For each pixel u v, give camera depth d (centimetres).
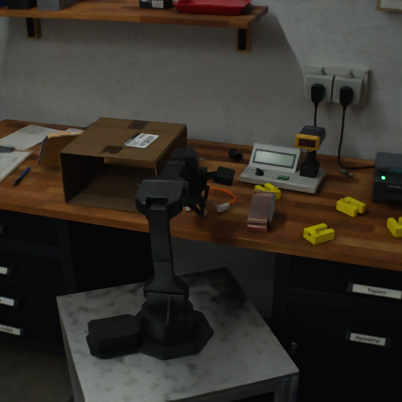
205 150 224.2
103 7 201.6
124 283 242.4
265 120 226.4
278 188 198.4
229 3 200.9
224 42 216.0
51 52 237.1
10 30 237.1
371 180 203.3
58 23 230.3
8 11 201.2
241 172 208.5
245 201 191.0
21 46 239.3
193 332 161.7
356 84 201.1
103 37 227.6
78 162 194.5
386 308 173.1
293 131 225.3
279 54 212.9
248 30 208.0
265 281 260.4
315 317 181.7
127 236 238.0
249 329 164.7
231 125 231.0
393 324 175.1
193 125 234.9
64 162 185.2
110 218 182.2
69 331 163.8
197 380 148.1
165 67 226.5
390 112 211.0
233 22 182.2
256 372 150.4
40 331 219.7
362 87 206.3
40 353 249.7
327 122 219.8
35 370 240.9
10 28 236.7
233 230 176.2
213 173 173.0
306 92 207.4
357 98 203.3
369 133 217.1
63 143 202.0
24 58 241.5
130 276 247.2
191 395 143.8
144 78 230.9
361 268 169.3
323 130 192.8
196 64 222.7
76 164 193.3
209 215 183.6
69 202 189.9
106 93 238.6
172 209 139.5
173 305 157.1
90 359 154.4
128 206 187.7
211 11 189.4
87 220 185.0
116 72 232.9
